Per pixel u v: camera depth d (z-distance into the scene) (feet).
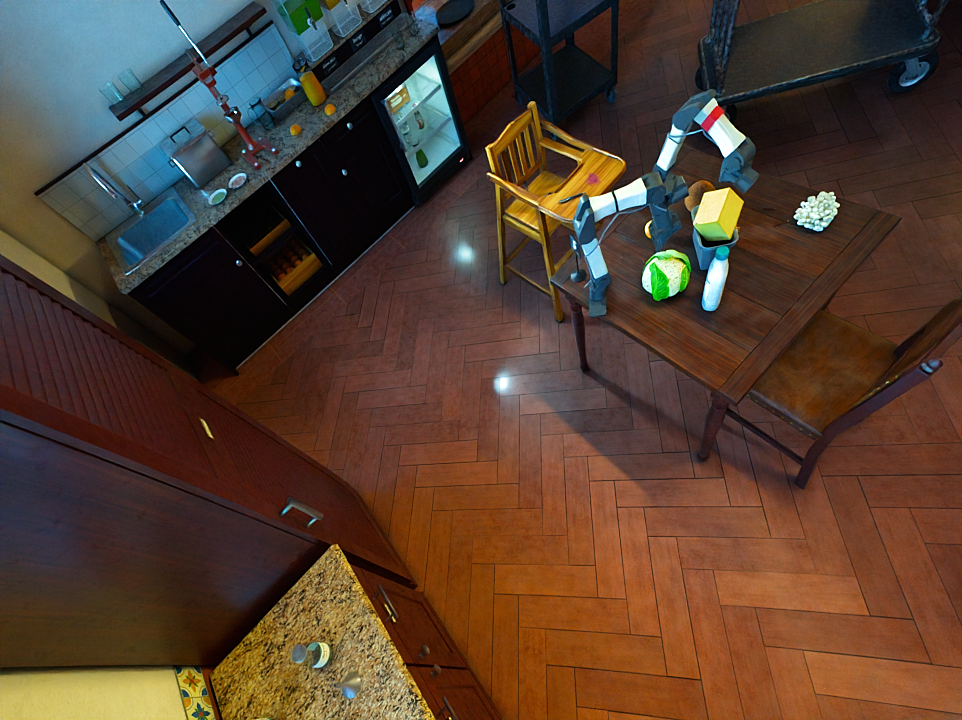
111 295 10.520
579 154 7.862
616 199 5.095
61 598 3.522
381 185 11.290
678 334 5.806
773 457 7.154
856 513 6.571
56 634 3.655
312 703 4.546
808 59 9.448
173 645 4.545
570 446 8.104
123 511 3.467
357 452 9.314
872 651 5.906
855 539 6.442
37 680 3.719
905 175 8.776
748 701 5.972
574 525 7.470
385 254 11.933
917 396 7.049
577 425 8.250
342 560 5.145
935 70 9.662
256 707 4.682
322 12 10.454
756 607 6.369
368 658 4.581
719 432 7.530
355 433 9.548
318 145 9.859
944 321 5.001
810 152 9.603
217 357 10.766
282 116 10.211
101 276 10.233
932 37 8.797
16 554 3.152
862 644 5.955
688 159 7.116
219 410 5.608
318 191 10.342
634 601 6.764
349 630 4.757
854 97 9.927
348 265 12.047
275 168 9.408
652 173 5.103
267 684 4.752
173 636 4.481
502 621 7.121
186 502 3.781
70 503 3.193
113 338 4.629
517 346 9.420
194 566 4.194
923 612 5.959
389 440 9.231
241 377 11.274
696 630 6.422
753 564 6.595
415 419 9.290
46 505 3.104
